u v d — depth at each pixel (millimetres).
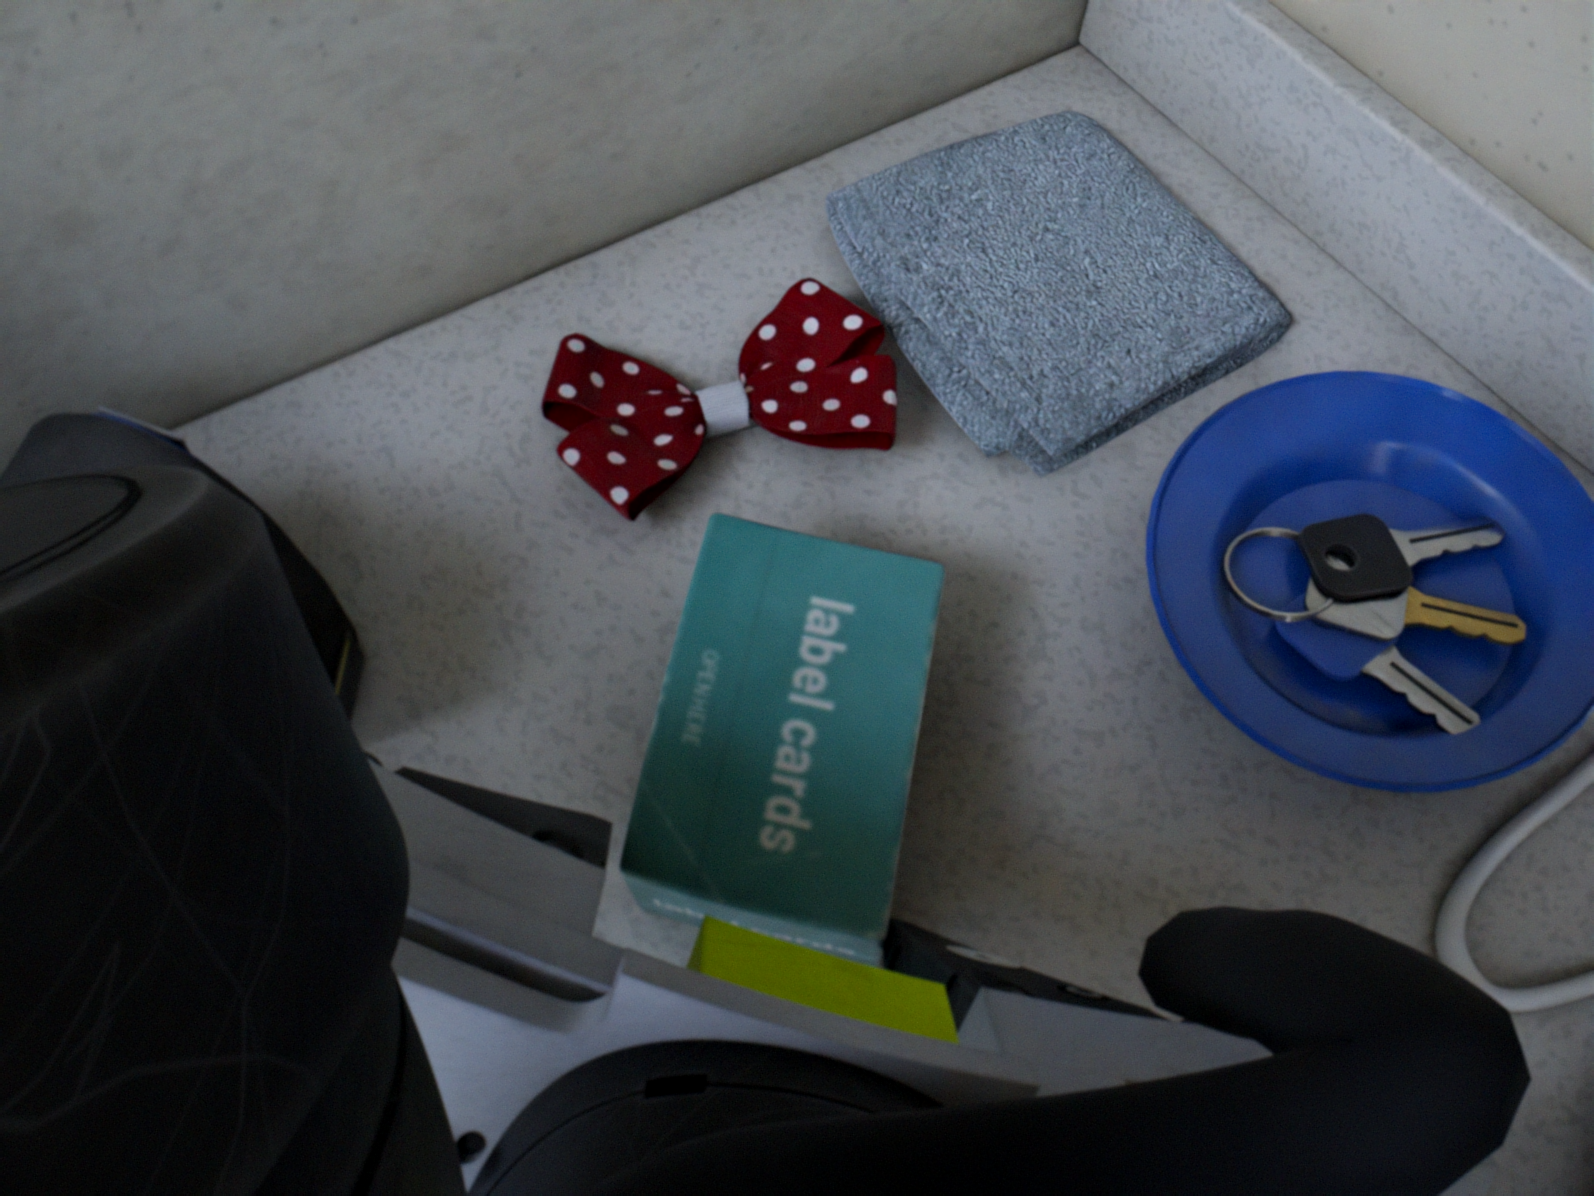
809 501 285
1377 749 246
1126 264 348
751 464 289
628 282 320
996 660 265
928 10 371
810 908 184
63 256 204
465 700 222
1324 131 366
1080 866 229
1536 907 232
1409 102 358
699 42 316
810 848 194
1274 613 273
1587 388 327
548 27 280
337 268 267
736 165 350
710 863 186
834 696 219
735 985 106
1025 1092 105
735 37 324
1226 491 293
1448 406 320
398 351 285
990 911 217
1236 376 340
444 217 285
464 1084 92
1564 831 249
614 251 326
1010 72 416
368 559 240
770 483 287
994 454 301
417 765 206
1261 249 377
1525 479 308
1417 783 237
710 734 207
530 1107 92
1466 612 282
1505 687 270
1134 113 410
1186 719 262
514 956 104
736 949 114
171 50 209
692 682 214
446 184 281
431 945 102
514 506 263
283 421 258
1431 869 239
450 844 121
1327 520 304
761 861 189
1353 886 234
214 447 245
